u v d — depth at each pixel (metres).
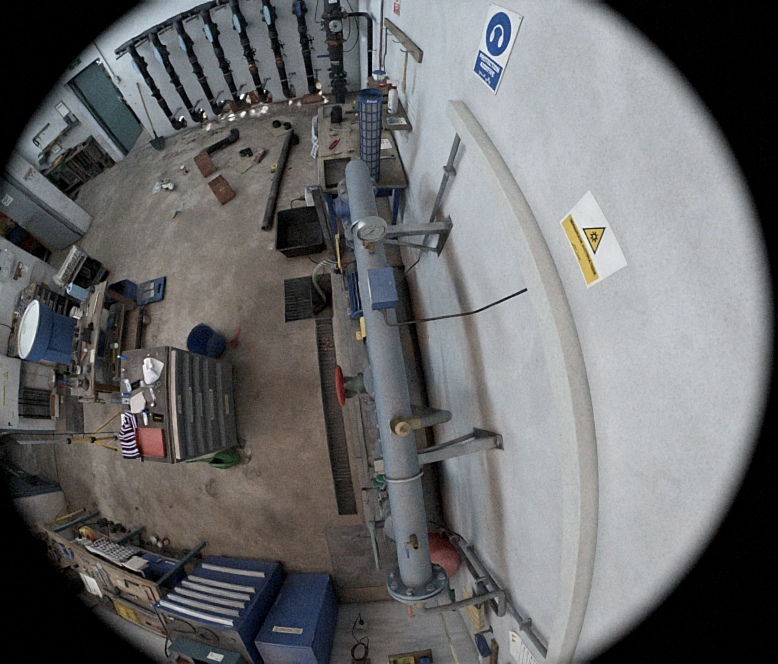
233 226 2.480
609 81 0.193
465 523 1.221
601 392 0.383
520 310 0.664
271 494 1.799
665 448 0.222
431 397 1.888
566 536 0.366
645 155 0.201
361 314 1.676
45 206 1.674
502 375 0.806
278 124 2.937
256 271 2.327
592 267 0.382
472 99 0.614
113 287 2.183
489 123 0.581
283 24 1.927
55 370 1.956
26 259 1.468
